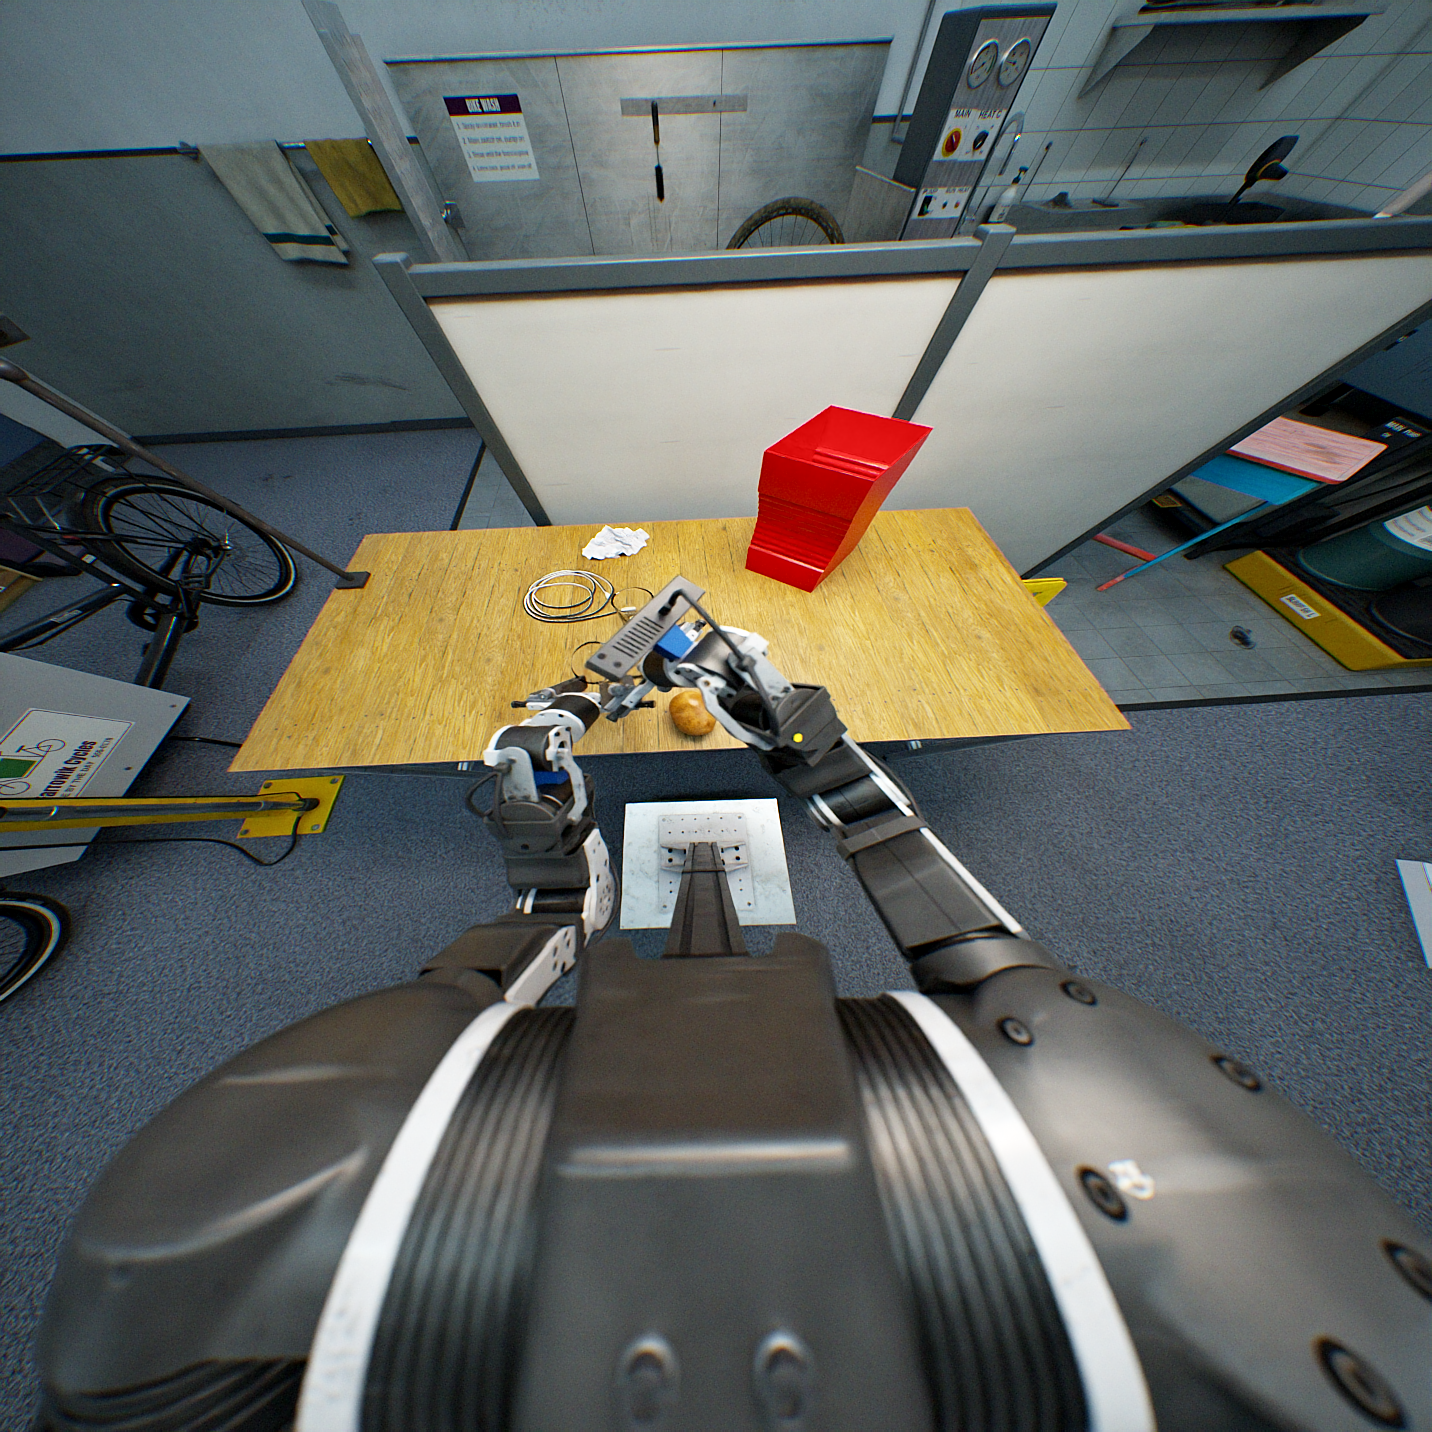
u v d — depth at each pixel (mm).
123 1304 88
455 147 1501
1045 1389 85
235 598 1584
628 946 215
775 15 1297
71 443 2284
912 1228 98
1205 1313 87
